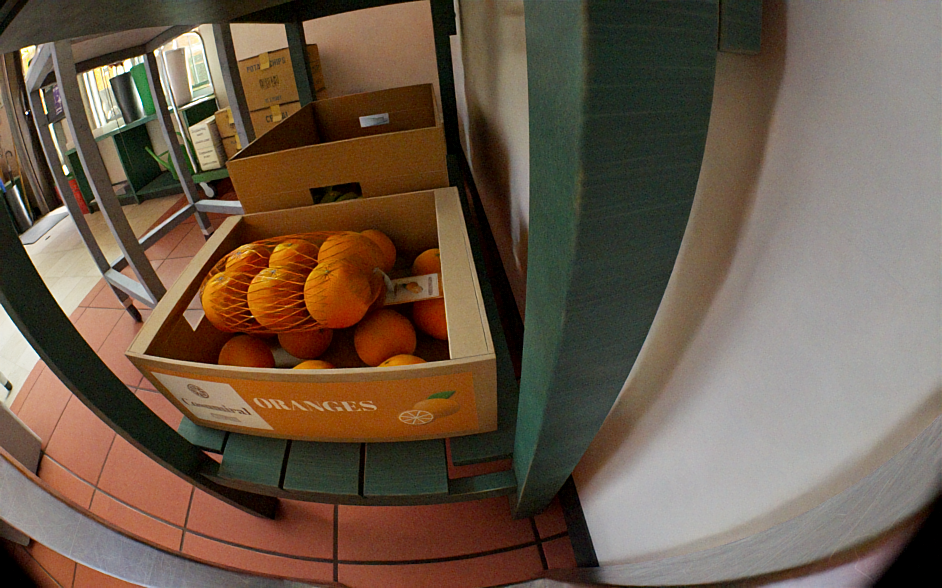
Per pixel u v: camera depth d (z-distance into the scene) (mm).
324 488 233
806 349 64
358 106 929
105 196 394
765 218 89
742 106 95
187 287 315
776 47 72
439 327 373
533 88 104
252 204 510
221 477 232
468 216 697
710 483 95
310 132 885
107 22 200
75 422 324
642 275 98
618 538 174
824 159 61
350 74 1791
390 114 951
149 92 1401
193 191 980
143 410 197
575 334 107
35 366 396
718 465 94
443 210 433
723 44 66
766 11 72
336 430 268
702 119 75
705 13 62
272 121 1394
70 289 805
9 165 1328
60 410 326
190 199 976
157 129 1738
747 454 78
